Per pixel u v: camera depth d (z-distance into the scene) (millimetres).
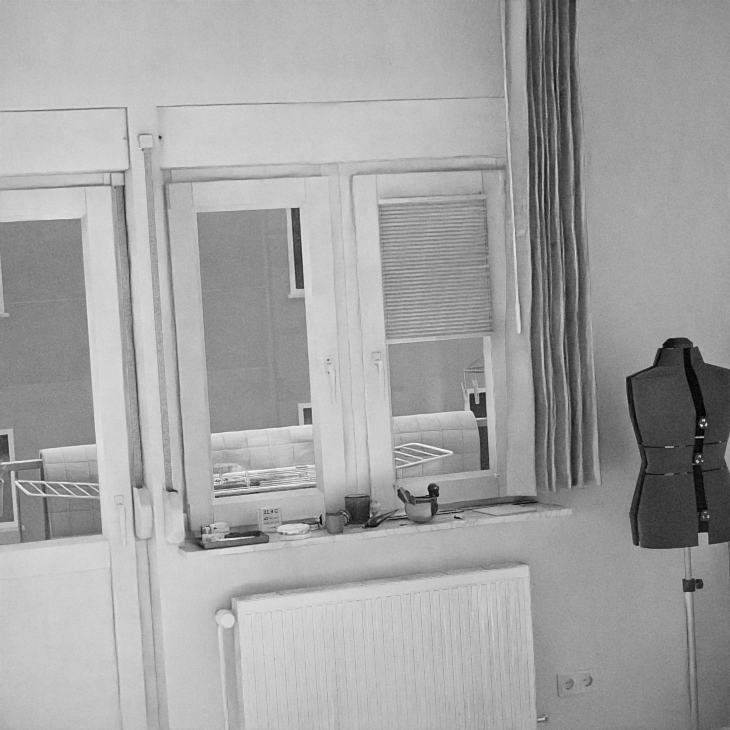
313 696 5292
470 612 5458
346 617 5320
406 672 5394
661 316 5756
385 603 5360
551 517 5651
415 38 5425
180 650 5254
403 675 5388
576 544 5686
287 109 5322
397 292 5572
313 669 5288
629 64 5678
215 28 5211
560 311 5434
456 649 5445
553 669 5677
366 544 5441
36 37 5034
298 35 5298
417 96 5436
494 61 5518
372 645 5350
